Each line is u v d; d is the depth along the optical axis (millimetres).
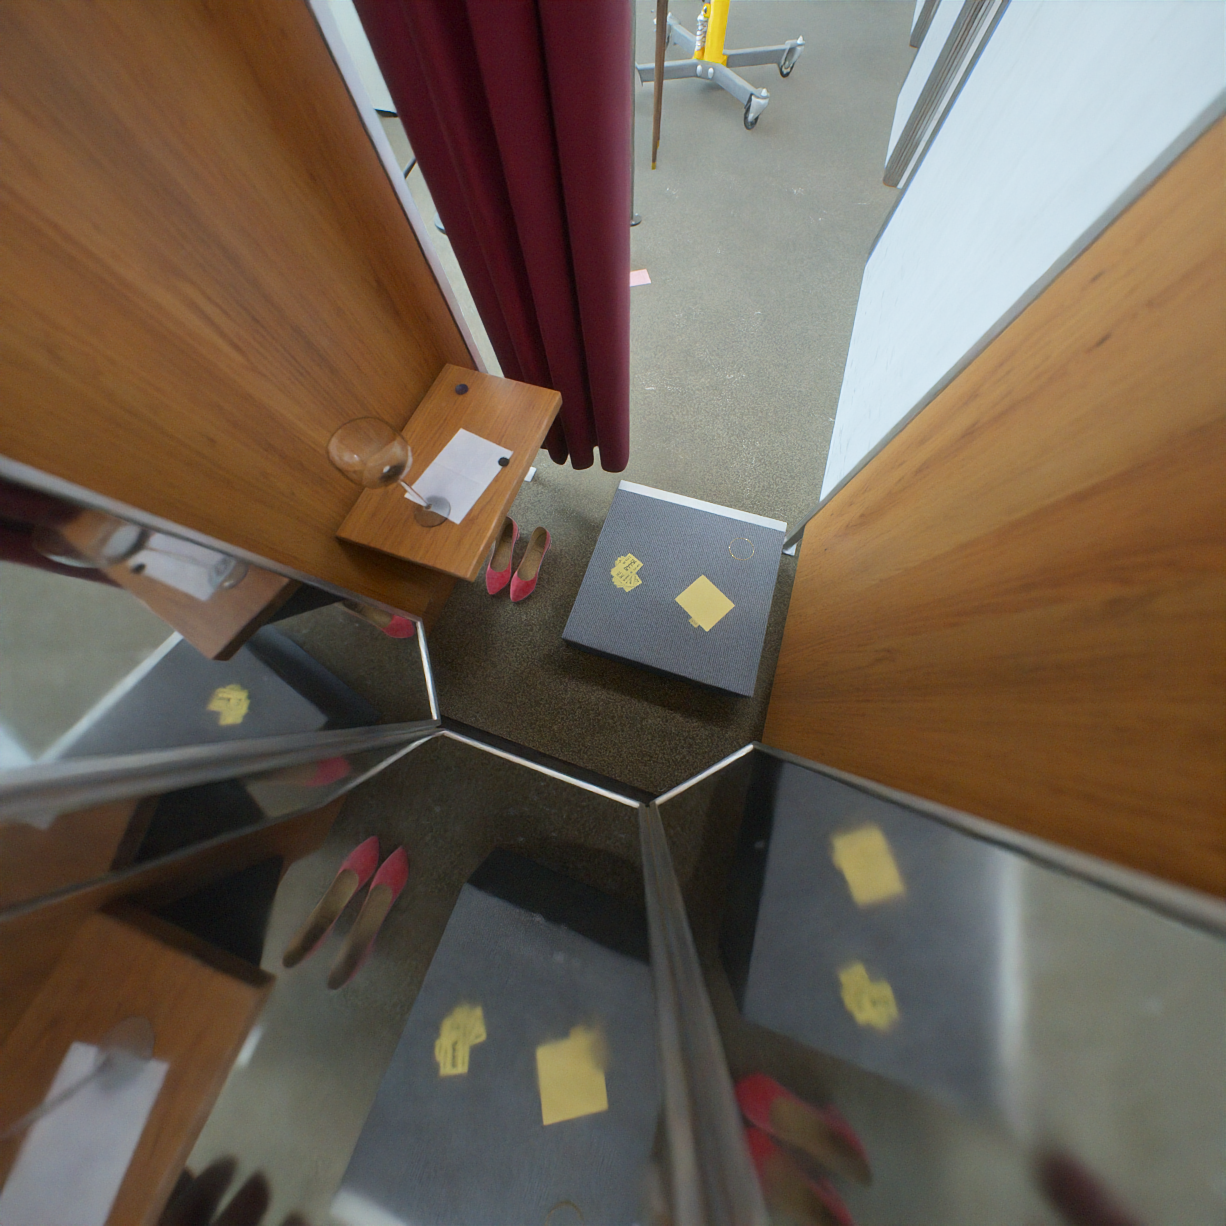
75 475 312
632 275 1409
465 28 346
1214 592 196
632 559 843
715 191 1575
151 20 280
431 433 617
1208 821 175
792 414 1190
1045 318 367
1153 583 222
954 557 385
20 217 255
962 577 367
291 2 348
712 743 879
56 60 251
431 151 427
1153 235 287
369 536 557
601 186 408
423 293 581
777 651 947
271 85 352
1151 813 193
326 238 433
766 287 1381
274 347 417
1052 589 278
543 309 537
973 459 403
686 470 1127
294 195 393
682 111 1783
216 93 321
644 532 871
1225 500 203
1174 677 201
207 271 349
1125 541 242
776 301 1356
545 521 1077
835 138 1692
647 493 904
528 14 315
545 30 321
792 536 961
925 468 485
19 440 281
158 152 302
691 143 1694
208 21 306
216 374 377
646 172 1626
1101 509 262
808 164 1629
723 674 764
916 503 480
